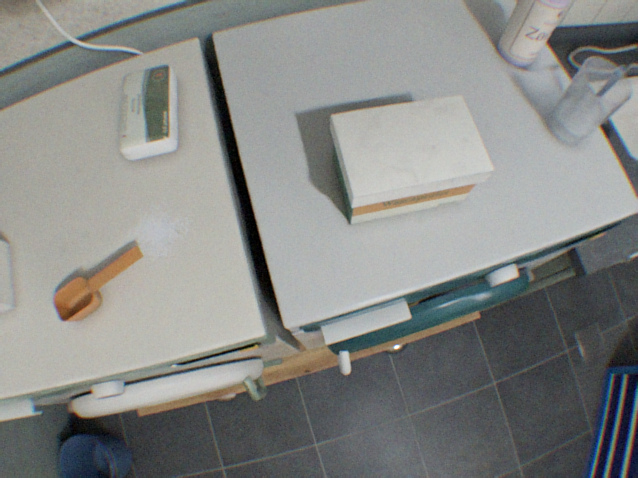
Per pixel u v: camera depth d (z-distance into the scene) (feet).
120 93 1.921
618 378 4.689
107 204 1.721
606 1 2.667
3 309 1.522
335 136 1.467
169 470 4.713
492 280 1.819
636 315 5.283
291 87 1.907
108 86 1.940
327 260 1.634
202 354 1.600
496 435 4.830
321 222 1.685
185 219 1.692
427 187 1.422
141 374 1.720
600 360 5.092
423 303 2.156
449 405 4.978
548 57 1.999
